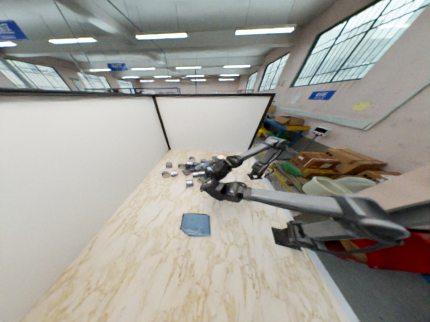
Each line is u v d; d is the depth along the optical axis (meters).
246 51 4.233
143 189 0.724
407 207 0.509
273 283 0.357
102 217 0.513
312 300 0.327
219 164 0.528
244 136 1.049
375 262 0.779
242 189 0.335
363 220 0.197
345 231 0.258
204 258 0.413
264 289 0.346
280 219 0.543
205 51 4.213
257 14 2.330
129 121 0.631
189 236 0.479
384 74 1.385
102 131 0.480
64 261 0.384
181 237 0.475
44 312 0.311
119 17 2.397
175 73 7.094
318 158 1.529
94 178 0.462
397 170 1.242
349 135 1.692
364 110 1.544
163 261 0.406
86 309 0.315
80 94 0.376
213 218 0.549
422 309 0.693
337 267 0.865
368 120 1.498
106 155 0.508
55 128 0.335
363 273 0.835
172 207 0.605
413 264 0.683
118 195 0.595
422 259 0.656
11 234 0.273
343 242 0.911
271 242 0.458
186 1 2.004
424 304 0.710
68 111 0.362
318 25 2.343
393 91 1.307
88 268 0.391
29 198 0.297
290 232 0.395
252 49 4.057
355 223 0.199
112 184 0.552
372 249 0.214
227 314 0.307
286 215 0.564
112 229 0.505
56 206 0.352
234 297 0.333
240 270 0.384
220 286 0.352
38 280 0.326
